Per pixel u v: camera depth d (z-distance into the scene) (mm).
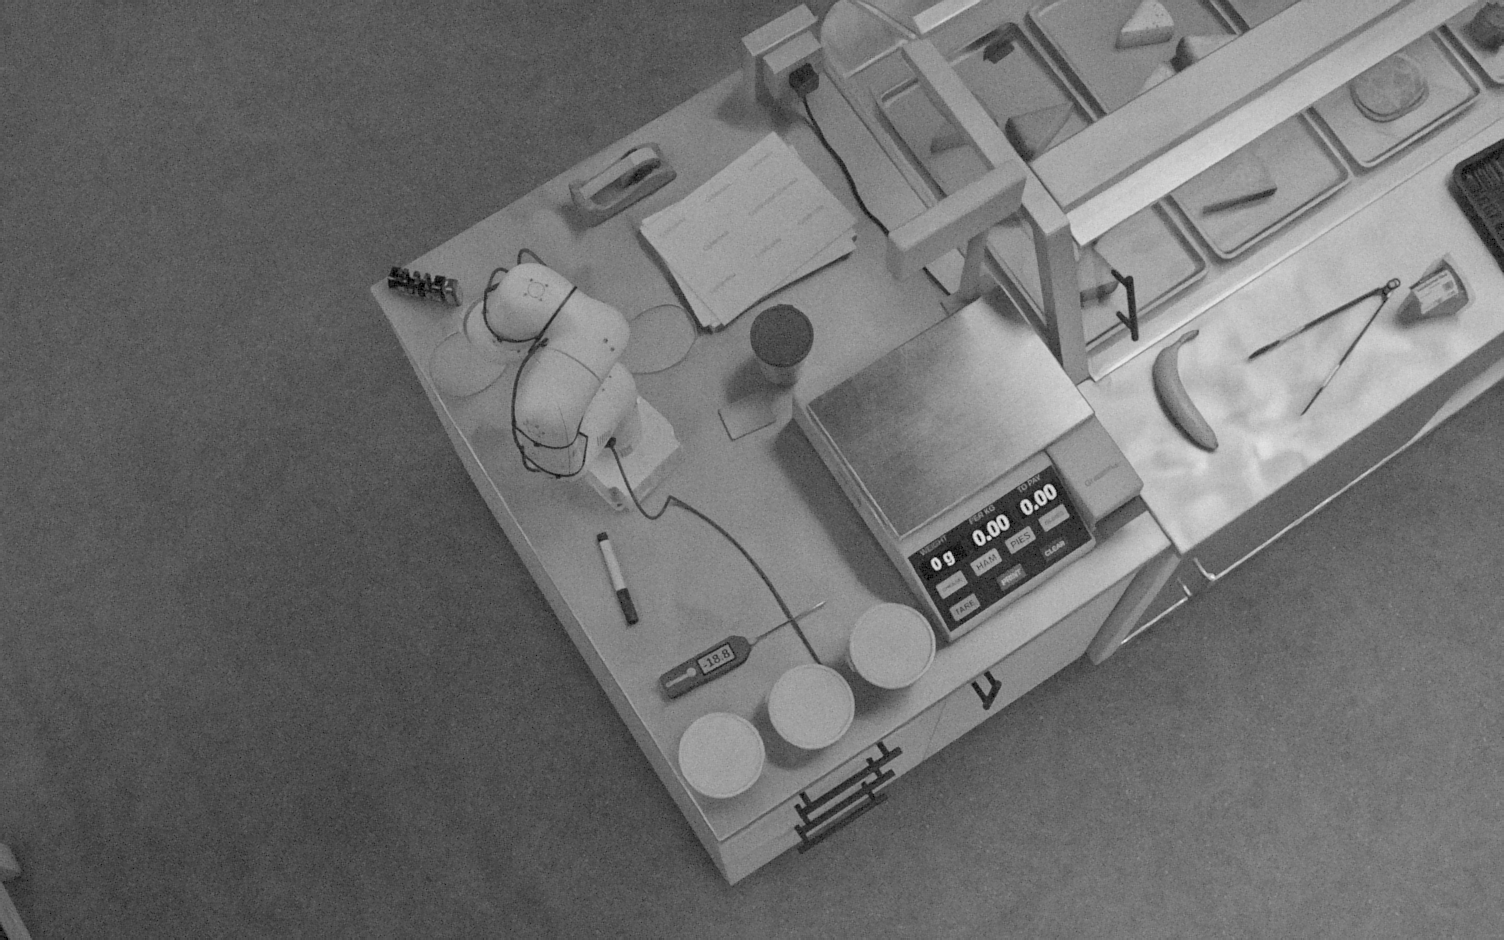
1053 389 2671
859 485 2660
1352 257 2860
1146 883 3472
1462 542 3653
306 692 3597
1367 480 3693
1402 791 3512
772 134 2905
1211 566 3261
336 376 3784
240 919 3471
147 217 3894
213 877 3494
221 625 3637
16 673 3612
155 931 3464
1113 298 2947
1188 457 2770
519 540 3100
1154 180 2583
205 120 3958
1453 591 3624
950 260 2865
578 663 3609
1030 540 2665
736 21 4005
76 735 3575
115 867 3500
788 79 2848
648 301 2852
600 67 3977
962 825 3510
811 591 2720
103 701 3595
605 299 2853
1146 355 2817
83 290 3848
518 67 3980
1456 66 3057
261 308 3829
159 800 3538
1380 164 3016
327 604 3647
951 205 2389
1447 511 3672
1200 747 3545
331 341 3806
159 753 3564
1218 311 2836
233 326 3819
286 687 3601
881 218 2886
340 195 3900
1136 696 3576
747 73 2884
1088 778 3532
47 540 3691
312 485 3718
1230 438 2778
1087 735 3556
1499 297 2839
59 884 3490
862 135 2927
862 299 2848
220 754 3563
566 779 3544
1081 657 3599
